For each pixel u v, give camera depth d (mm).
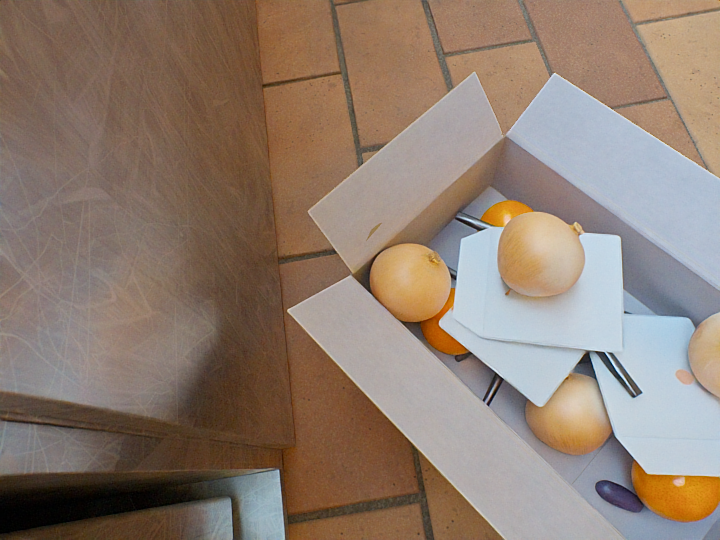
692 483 421
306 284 599
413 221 510
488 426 411
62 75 197
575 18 740
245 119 547
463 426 403
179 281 281
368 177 466
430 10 768
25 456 166
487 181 610
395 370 420
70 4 212
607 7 745
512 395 529
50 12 196
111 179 222
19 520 495
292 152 676
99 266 200
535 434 474
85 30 221
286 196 649
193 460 298
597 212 509
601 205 496
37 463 170
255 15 759
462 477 370
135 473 239
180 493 495
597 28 730
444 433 392
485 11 759
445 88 704
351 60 736
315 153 673
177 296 274
